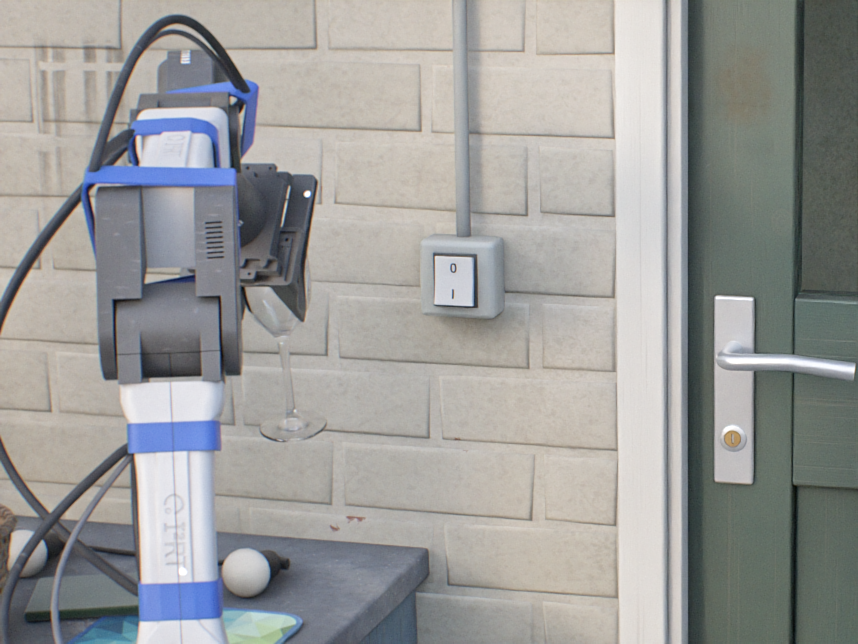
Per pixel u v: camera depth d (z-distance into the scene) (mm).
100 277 1470
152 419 1474
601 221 2118
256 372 2224
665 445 2158
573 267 2131
